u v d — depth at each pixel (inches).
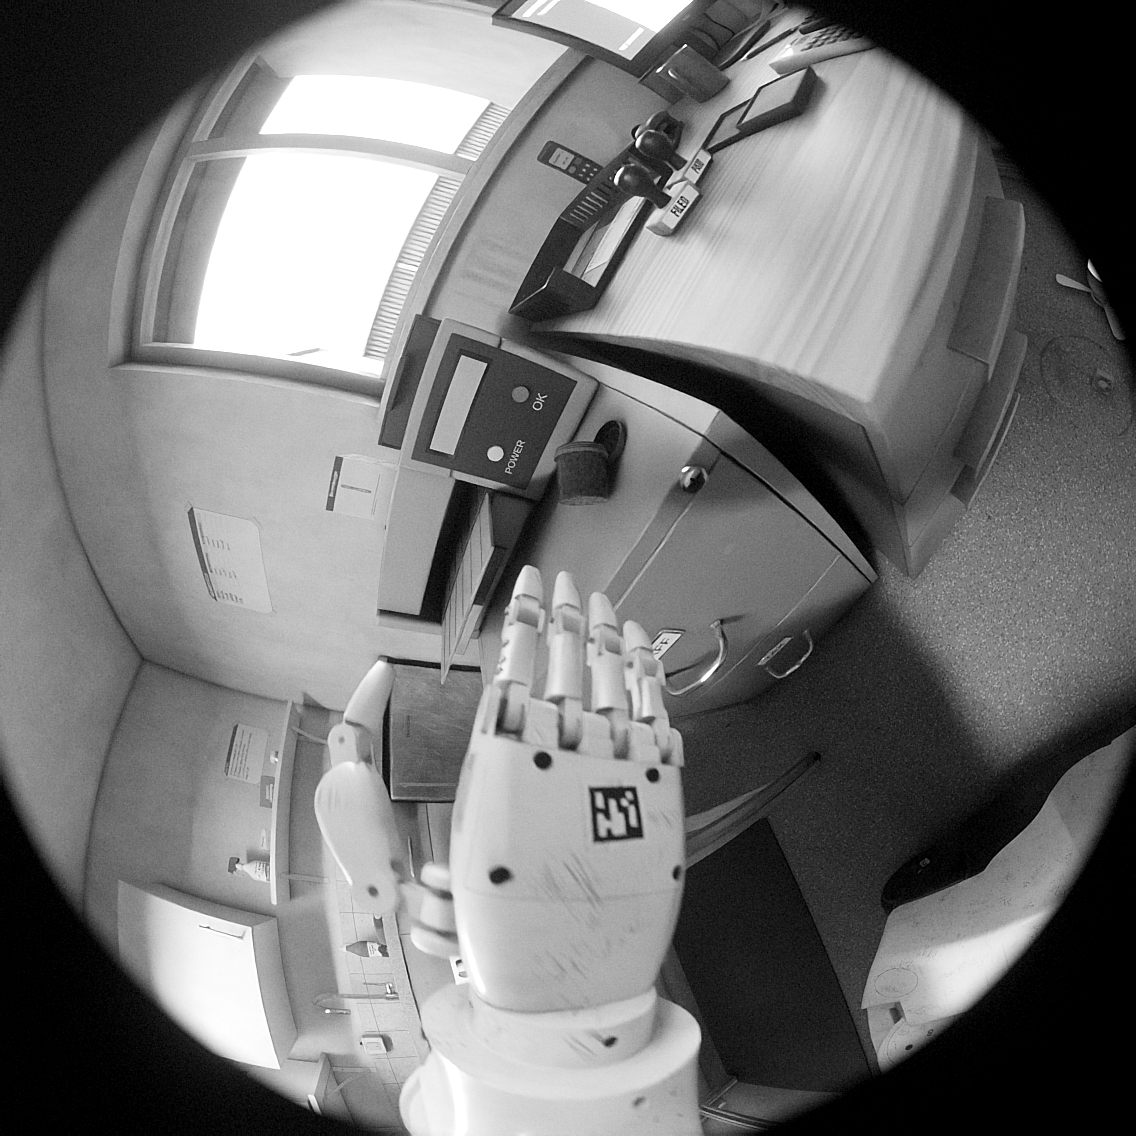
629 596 10.41
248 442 21.15
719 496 8.63
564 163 10.84
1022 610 7.21
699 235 6.11
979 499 11.29
